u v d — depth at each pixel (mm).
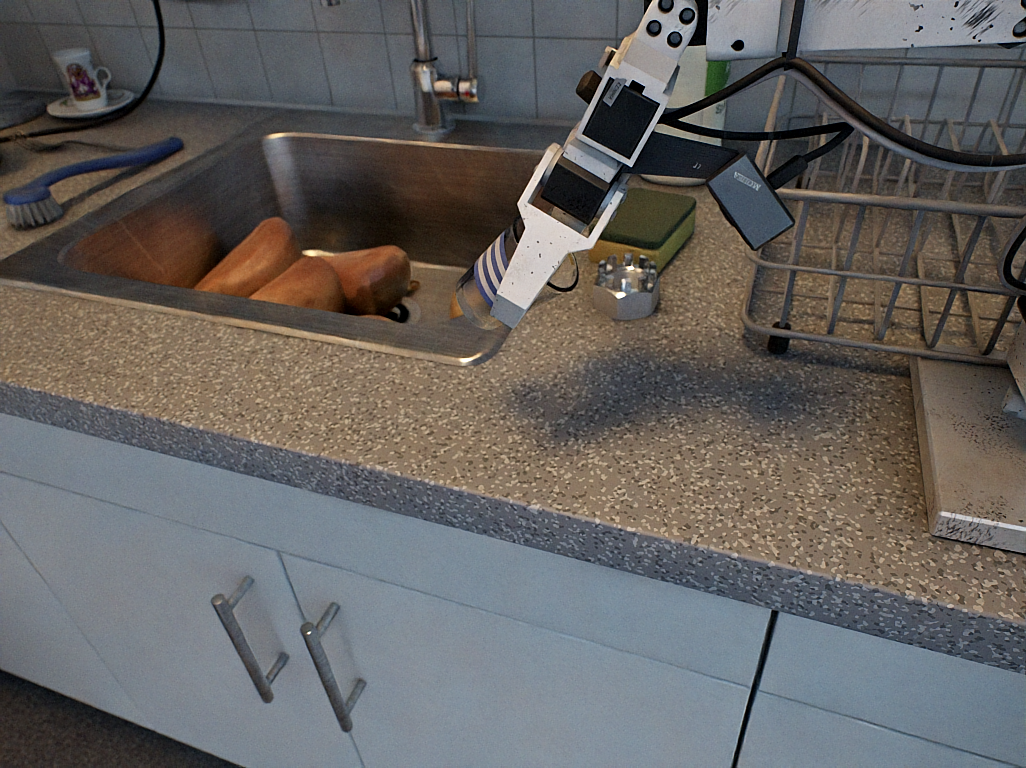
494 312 377
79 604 884
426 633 623
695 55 657
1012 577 353
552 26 842
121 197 791
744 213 342
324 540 589
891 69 750
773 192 336
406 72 939
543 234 358
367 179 932
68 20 1079
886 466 416
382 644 664
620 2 801
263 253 835
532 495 414
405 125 932
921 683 441
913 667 435
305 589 653
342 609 651
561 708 618
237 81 1038
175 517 658
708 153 344
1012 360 395
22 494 746
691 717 555
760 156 465
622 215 621
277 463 473
